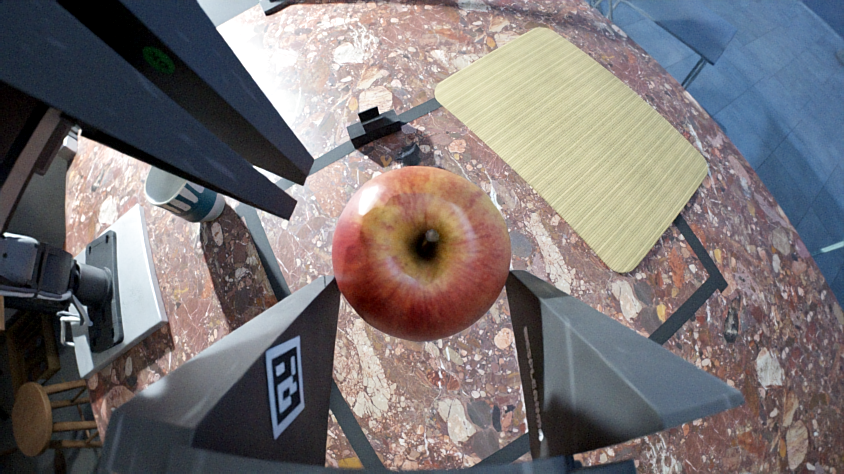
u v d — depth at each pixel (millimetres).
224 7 723
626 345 63
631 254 374
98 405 355
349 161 439
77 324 378
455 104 453
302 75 498
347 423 342
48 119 60
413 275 105
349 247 107
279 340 75
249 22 567
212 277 403
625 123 431
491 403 340
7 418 1156
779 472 268
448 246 105
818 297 330
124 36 50
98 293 359
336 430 340
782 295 340
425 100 463
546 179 410
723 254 366
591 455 312
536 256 385
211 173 70
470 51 490
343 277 111
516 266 383
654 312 354
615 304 361
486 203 111
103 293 368
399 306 104
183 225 431
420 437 334
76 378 1229
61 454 1101
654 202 392
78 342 369
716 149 415
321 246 406
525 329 110
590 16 512
